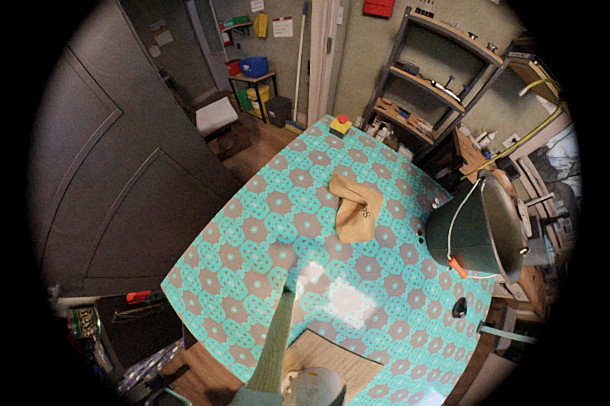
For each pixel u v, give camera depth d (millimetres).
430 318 208
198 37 1144
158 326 303
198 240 331
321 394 95
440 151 734
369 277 293
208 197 552
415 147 890
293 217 371
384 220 364
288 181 422
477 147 418
